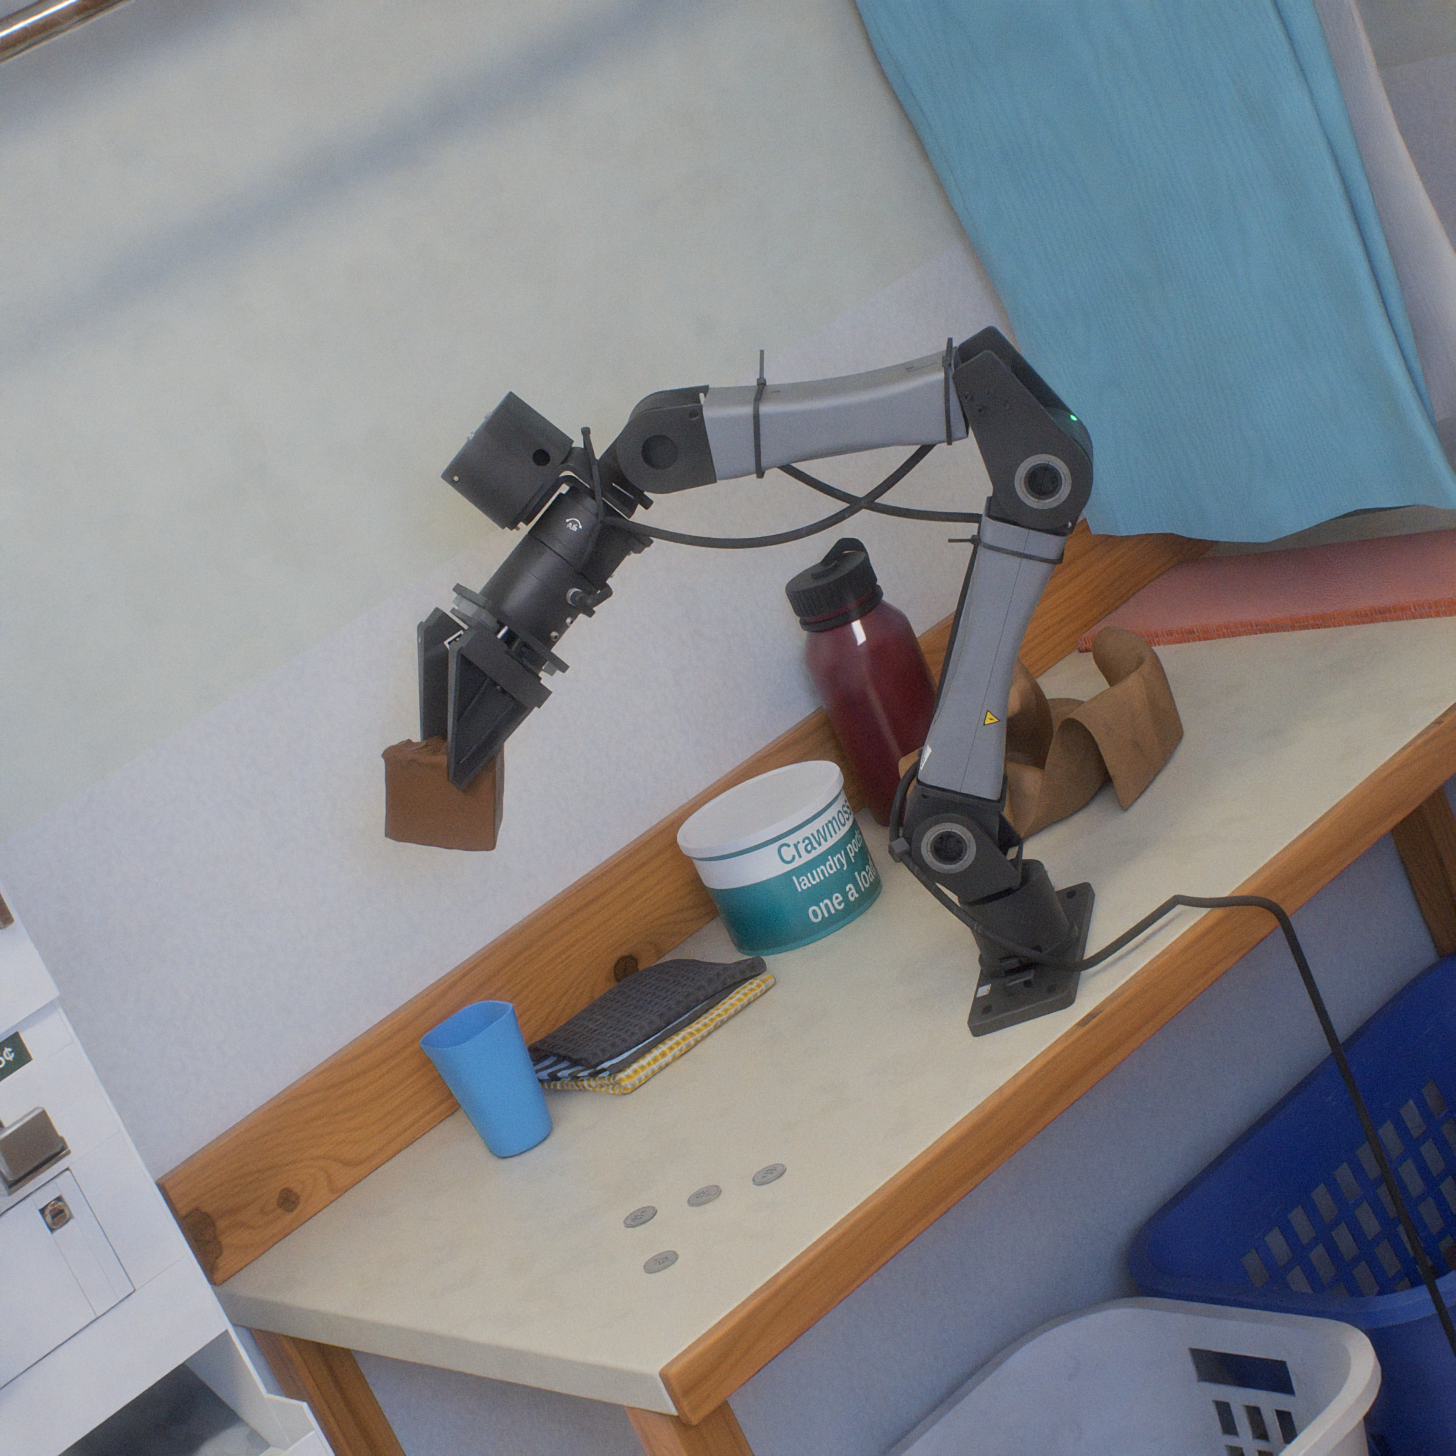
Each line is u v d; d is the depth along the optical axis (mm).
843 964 2579
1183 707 2785
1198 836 2514
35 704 2452
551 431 2333
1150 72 2667
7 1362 2201
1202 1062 3146
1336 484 2755
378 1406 2530
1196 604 2977
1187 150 2682
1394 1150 3301
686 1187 2321
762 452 2288
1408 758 2491
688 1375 2083
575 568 2320
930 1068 2333
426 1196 2502
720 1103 2431
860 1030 2447
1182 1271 2956
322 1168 2562
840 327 2913
